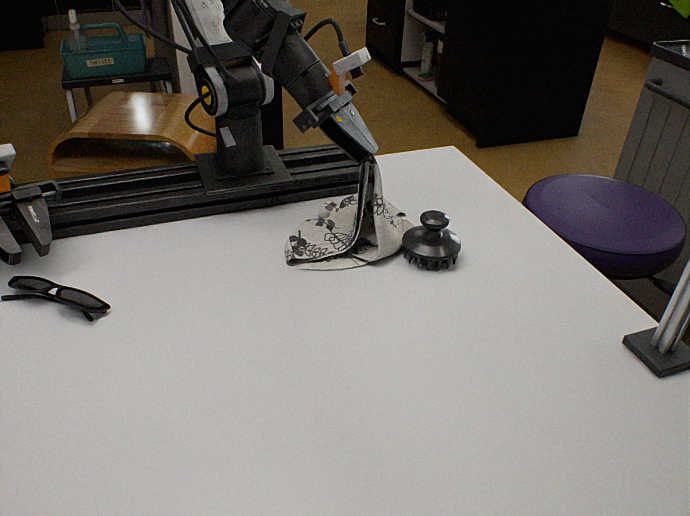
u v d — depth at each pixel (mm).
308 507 497
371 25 3939
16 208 730
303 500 503
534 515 496
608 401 601
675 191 1580
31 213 728
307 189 911
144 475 517
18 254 693
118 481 511
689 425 578
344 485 515
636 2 4325
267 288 737
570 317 707
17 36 4019
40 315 683
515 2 2540
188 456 535
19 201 729
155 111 1895
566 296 740
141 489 506
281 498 503
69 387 596
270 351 647
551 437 563
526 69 2757
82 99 3333
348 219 837
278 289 736
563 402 599
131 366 623
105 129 1772
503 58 2682
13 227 779
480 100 2841
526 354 654
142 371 617
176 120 1850
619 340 676
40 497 496
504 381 620
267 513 492
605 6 2699
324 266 774
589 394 608
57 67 3780
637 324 700
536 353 656
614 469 535
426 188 958
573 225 1195
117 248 798
